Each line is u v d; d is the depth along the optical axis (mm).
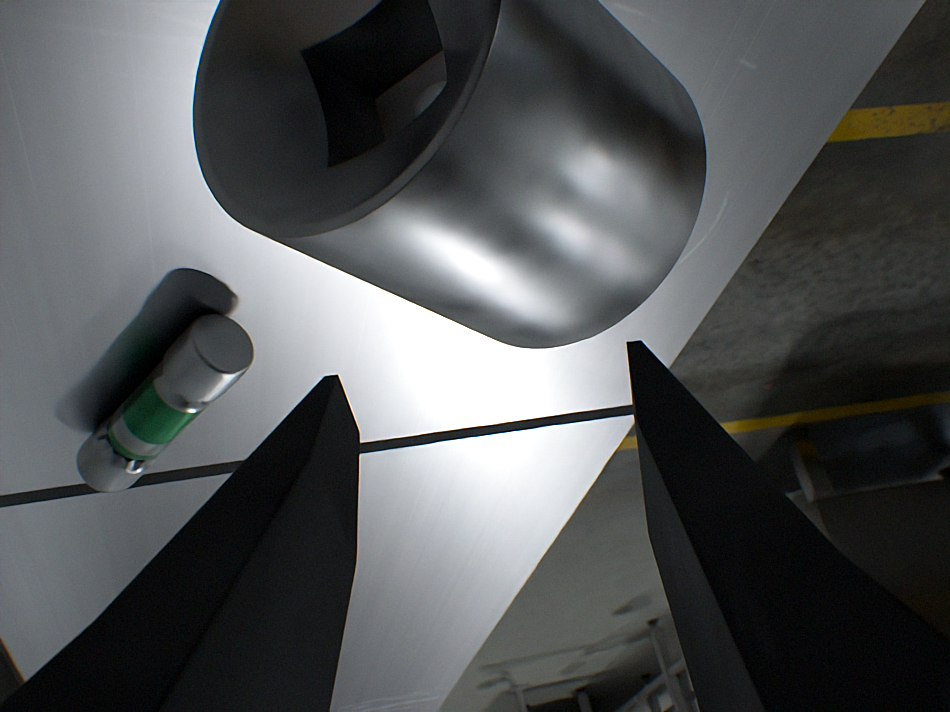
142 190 181
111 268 198
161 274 203
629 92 139
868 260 2292
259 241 201
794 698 73
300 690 106
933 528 2984
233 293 213
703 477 95
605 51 135
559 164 130
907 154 1972
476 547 384
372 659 484
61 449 251
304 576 107
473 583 421
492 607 457
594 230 140
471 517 357
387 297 228
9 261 189
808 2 181
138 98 164
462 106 117
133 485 277
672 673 4601
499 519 365
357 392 262
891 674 73
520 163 126
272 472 106
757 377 2694
